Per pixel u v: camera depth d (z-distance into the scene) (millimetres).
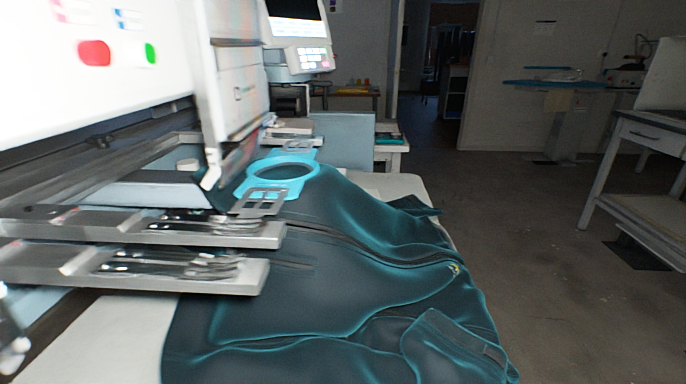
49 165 481
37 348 1418
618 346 1423
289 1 806
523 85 3279
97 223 348
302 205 458
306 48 854
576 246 2124
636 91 3338
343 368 406
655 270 1893
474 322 507
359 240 513
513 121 3849
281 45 778
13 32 175
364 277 464
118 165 522
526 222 2409
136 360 483
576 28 3377
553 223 2396
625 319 1562
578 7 3294
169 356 452
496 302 1666
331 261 451
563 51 3481
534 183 3079
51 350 499
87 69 222
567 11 3316
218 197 488
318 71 902
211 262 294
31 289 490
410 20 8329
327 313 445
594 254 2043
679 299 1684
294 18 819
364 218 592
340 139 1314
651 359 1365
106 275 279
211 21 342
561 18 3347
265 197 421
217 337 478
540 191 2913
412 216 781
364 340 491
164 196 535
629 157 3775
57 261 287
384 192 1027
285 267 446
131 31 263
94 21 227
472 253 2055
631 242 2068
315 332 454
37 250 303
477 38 3490
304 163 563
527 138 3928
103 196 544
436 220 864
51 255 296
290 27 808
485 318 517
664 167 3470
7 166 448
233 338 469
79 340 516
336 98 3880
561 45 3457
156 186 527
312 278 445
